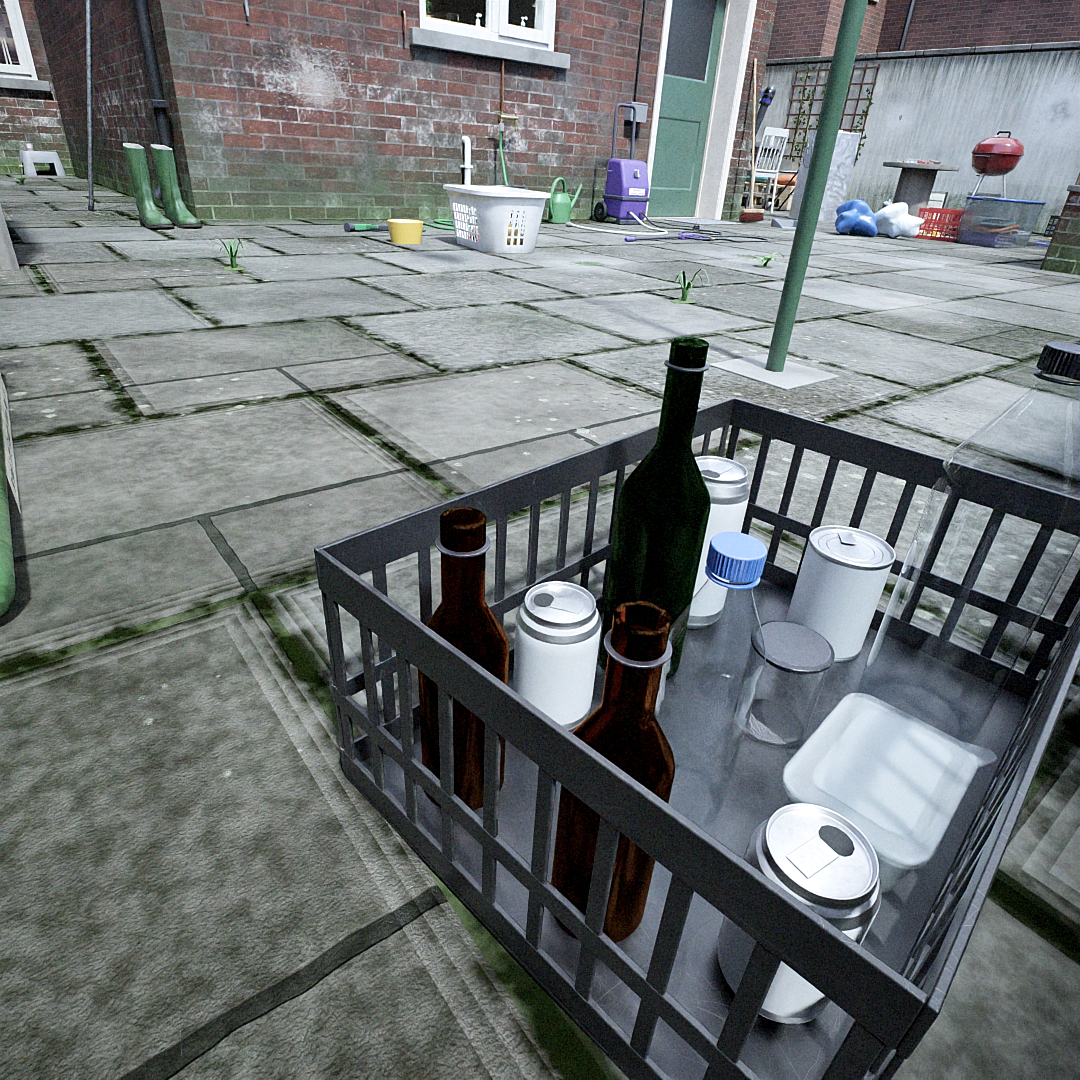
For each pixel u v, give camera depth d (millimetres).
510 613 697
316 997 372
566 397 1338
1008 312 2602
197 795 482
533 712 298
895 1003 208
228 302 1941
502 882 433
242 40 3614
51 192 5017
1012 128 7613
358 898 423
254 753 519
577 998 357
